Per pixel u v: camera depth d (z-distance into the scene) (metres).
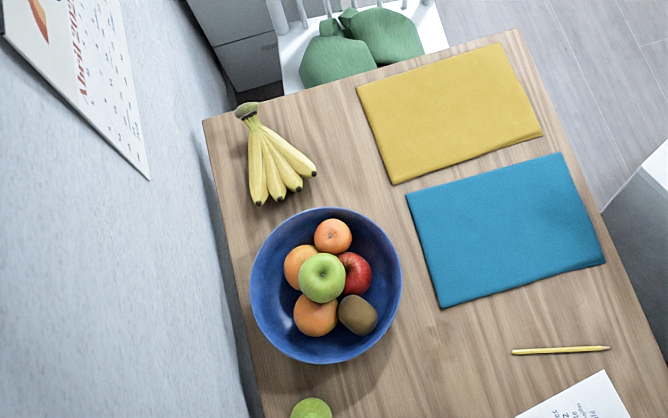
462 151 1.349
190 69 1.633
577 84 2.224
